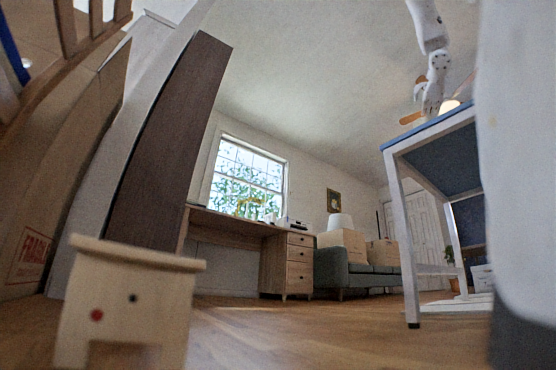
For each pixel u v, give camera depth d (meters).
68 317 0.206
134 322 0.256
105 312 0.237
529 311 0.089
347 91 2.652
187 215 1.741
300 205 3.414
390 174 0.847
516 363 0.096
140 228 0.827
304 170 3.744
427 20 0.547
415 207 4.295
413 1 0.518
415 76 2.339
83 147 0.674
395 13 1.714
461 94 2.475
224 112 3.051
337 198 4.035
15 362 0.149
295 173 3.582
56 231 0.612
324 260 2.392
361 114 3.009
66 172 0.583
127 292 0.264
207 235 2.302
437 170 1.036
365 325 0.725
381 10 1.708
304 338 0.546
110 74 0.648
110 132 0.828
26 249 0.412
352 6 1.706
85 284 0.233
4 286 0.322
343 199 4.174
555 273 0.071
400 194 0.789
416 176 1.028
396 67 2.262
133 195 0.849
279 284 2.170
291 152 3.692
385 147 0.892
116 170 0.806
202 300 1.487
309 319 0.905
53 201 0.534
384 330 0.615
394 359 0.343
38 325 0.279
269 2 1.707
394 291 4.092
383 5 1.663
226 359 0.343
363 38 1.990
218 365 0.309
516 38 0.098
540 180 0.091
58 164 0.506
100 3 0.398
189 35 1.289
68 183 0.628
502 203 0.153
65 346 0.191
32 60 0.420
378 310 1.190
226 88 2.652
